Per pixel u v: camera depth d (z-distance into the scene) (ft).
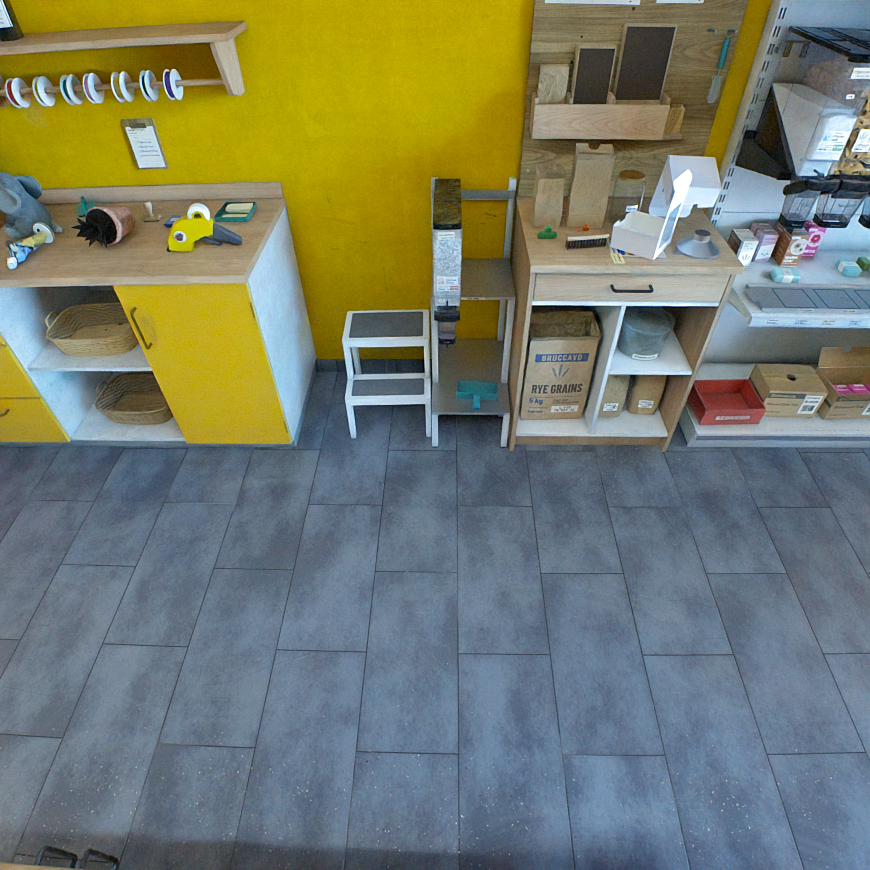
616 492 7.424
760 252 6.982
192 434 7.626
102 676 5.791
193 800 4.982
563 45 5.881
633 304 6.229
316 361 9.161
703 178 5.761
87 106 6.471
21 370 6.883
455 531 7.035
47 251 6.310
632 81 6.024
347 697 5.629
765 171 5.921
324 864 4.638
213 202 7.138
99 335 7.393
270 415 7.331
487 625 6.151
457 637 6.060
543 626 6.130
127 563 6.768
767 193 6.819
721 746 5.224
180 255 6.141
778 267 6.974
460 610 6.283
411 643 6.021
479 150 6.776
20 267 6.060
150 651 5.984
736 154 6.491
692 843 4.683
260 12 5.796
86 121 6.592
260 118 6.560
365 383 7.945
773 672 5.703
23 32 5.915
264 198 7.184
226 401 7.170
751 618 6.131
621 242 5.985
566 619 6.182
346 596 6.427
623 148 6.621
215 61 6.132
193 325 6.334
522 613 6.243
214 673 5.812
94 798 4.986
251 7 5.764
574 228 6.423
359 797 4.996
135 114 6.536
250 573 6.655
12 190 6.130
